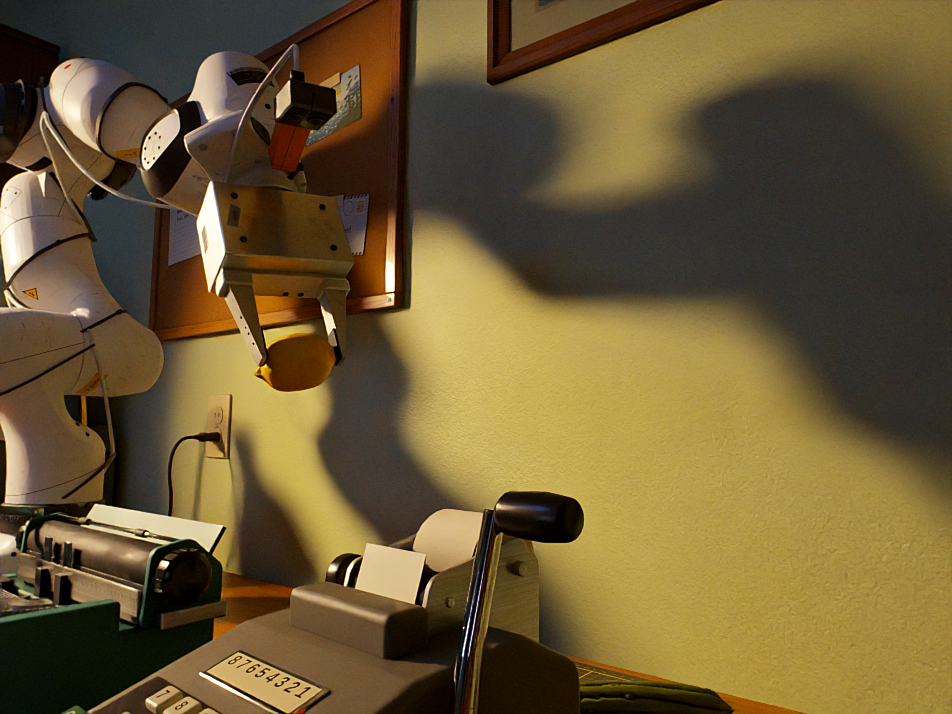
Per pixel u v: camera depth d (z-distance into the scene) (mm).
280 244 645
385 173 1036
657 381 749
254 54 1313
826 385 645
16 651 505
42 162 985
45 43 1849
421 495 949
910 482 597
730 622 680
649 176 777
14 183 1005
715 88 737
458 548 467
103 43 1764
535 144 880
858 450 624
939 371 591
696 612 702
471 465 899
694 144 747
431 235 980
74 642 535
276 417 1170
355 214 1069
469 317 923
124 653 563
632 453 760
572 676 432
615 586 759
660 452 740
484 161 931
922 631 582
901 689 588
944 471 582
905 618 591
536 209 870
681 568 715
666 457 736
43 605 638
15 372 857
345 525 1040
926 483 590
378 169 1047
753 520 675
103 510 769
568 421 814
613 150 808
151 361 991
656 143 775
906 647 588
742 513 682
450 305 946
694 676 697
